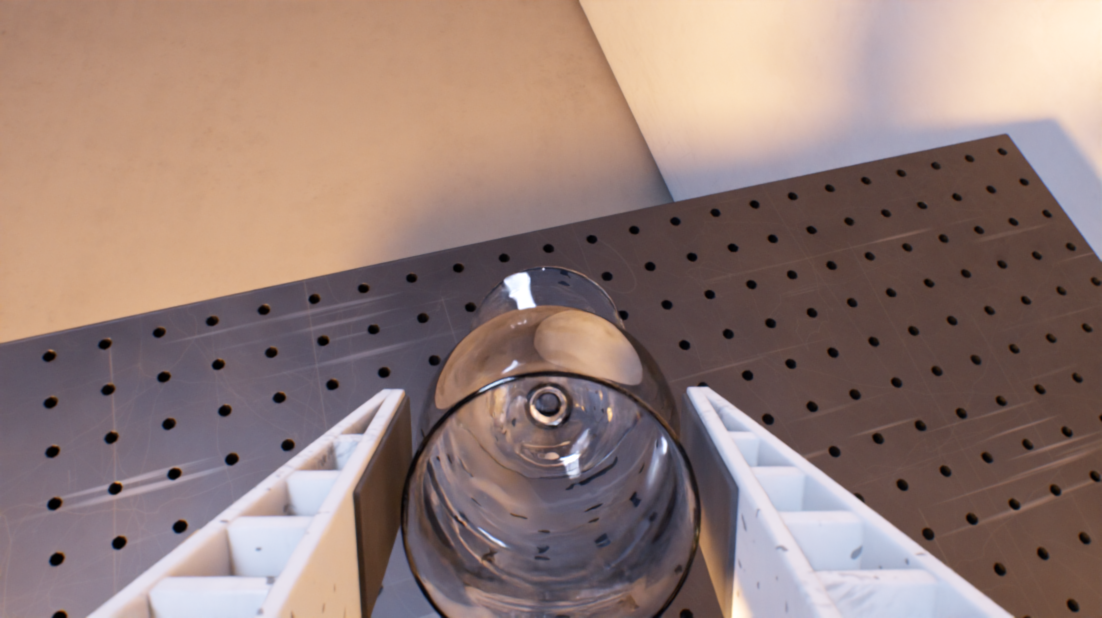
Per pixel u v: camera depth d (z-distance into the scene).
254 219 1.307
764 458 0.135
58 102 1.387
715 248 0.477
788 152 1.018
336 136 1.406
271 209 1.319
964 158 0.532
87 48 1.453
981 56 0.697
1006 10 0.662
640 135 1.471
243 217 1.307
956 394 0.444
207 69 1.454
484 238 1.330
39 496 0.373
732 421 0.147
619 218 0.482
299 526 0.106
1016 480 0.422
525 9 1.606
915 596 0.093
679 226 0.483
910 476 0.418
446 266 0.454
